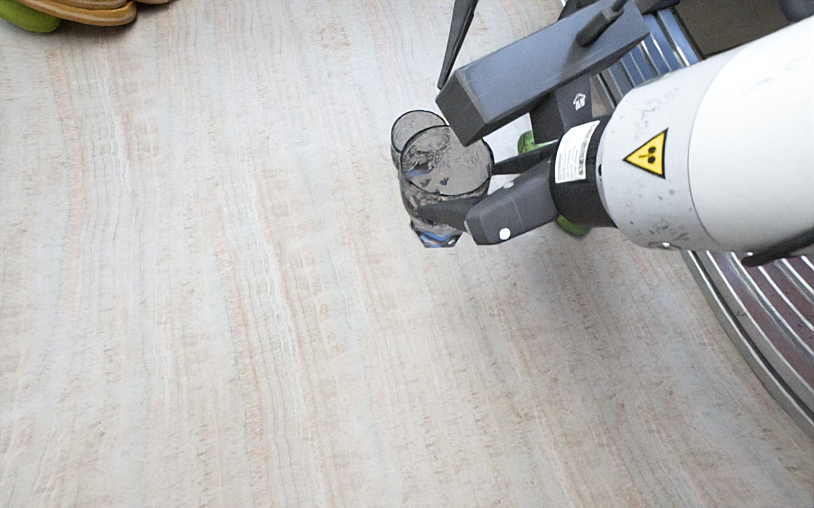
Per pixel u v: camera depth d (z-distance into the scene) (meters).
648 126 0.172
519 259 0.577
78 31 0.727
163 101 0.679
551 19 0.745
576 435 0.494
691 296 0.557
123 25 0.736
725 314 0.533
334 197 0.614
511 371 0.521
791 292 0.518
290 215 0.603
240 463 0.484
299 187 0.621
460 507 0.468
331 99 0.682
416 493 0.472
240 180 0.625
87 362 0.528
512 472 0.480
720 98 0.154
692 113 0.159
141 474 0.482
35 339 0.540
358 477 0.478
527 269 0.571
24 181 0.622
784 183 0.141
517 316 0.547
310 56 0.716
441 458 0.485
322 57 0.715
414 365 0.524
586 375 0.519
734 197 0.151
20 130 0.654
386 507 0.468
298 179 0.626
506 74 0.202
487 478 0.478
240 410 0.505
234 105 0.677
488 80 0.198
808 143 0.136
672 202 0.168
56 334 0.541
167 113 0.671
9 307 0.555
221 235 0.591
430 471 0.480
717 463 0.488
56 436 0.499
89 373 0.523
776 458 0.493
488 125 0.196
